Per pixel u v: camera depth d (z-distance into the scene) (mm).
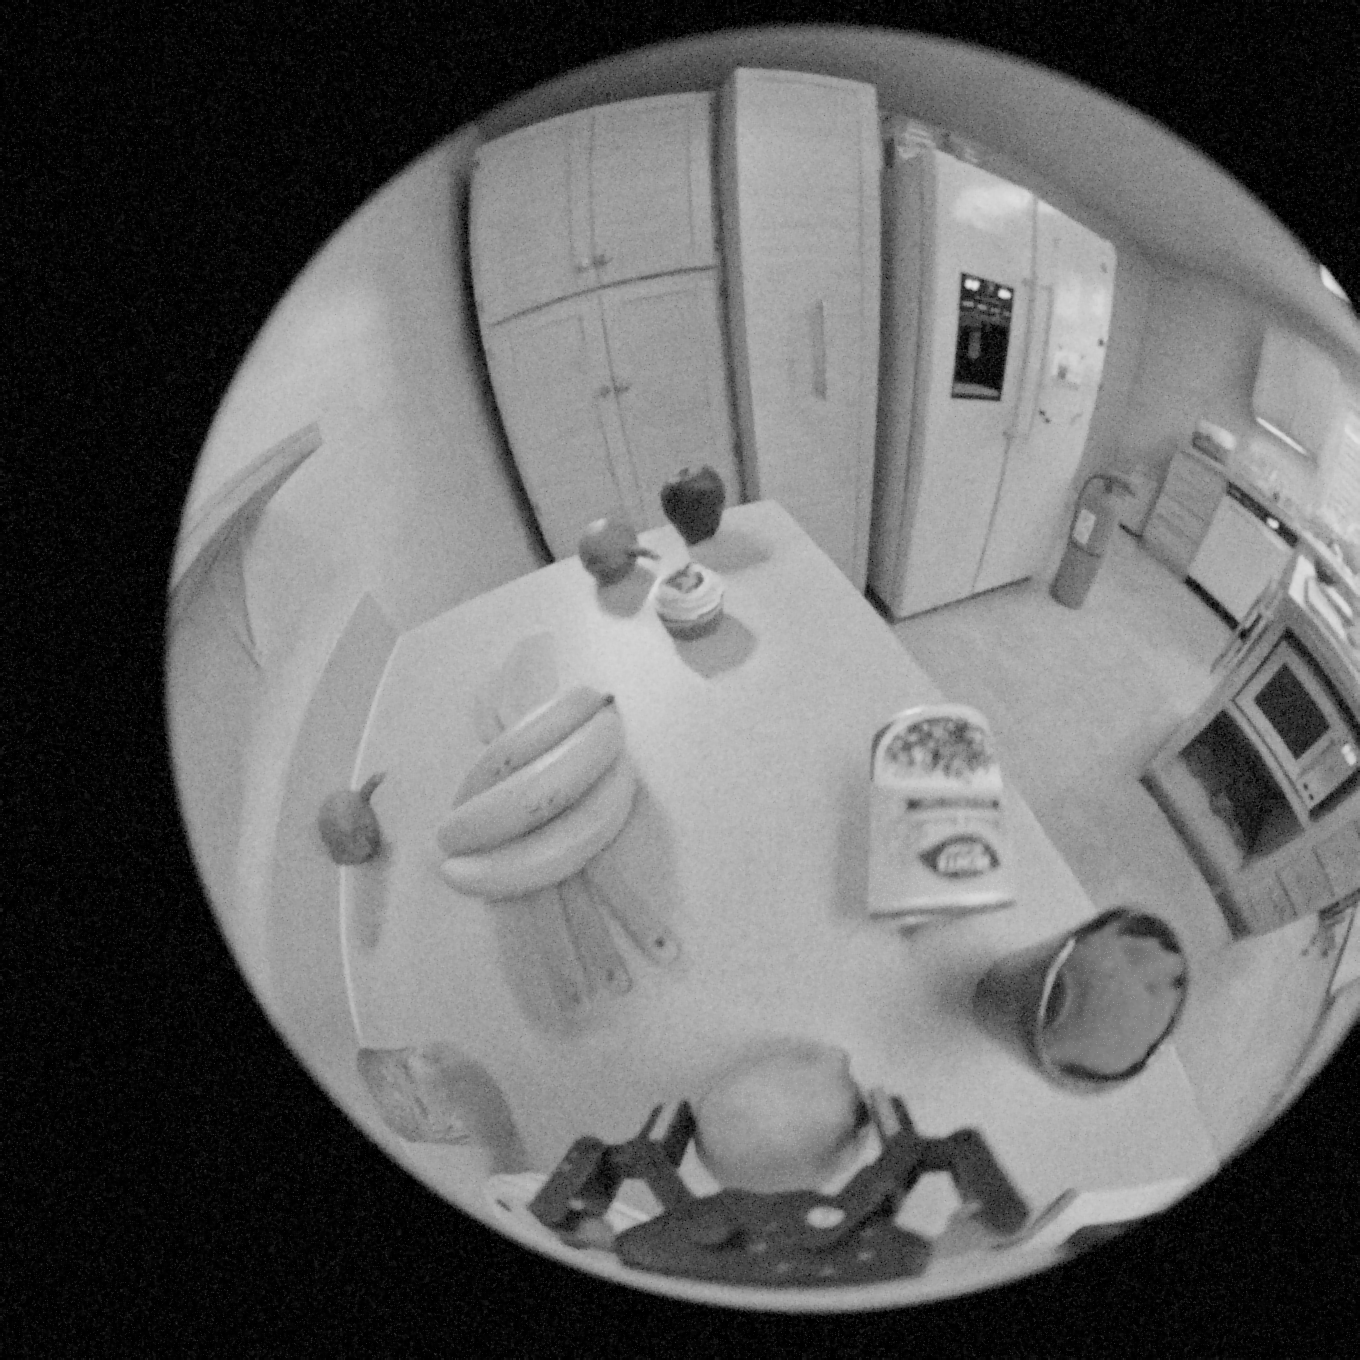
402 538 416
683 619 323
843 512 1334
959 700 1420
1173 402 1742
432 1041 94
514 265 439
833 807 246
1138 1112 68
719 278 742
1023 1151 78
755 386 902
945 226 534
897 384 1019
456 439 609
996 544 1502
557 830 180
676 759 270
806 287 732
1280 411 809
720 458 1164
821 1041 150
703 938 190
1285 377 621
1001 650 1583
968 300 722
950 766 181
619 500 1121
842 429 1102
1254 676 651
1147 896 852
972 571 1562
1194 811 883
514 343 619
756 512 509
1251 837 702
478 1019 124
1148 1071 90
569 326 667
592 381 819
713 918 198
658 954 173
